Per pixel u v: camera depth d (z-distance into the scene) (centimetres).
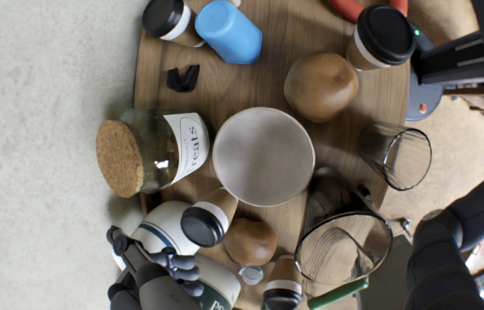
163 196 36.3
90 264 20.2
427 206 76.8
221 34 16.0
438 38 53.4
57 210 15.8
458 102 56.5
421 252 9.8
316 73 16.4
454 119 60.4
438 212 13.5
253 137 25.8
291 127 21.5
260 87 25.3
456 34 43.5
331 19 19.7
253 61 24.4
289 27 22.0
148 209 32.8
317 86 16.5
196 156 23.7
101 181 24.5
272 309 20.3
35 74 10.8
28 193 11.2
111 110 25.0
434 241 9.4
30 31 7.8
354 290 13.0
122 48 23.7
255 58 23.9
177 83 28.2
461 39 19.0
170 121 19.7
